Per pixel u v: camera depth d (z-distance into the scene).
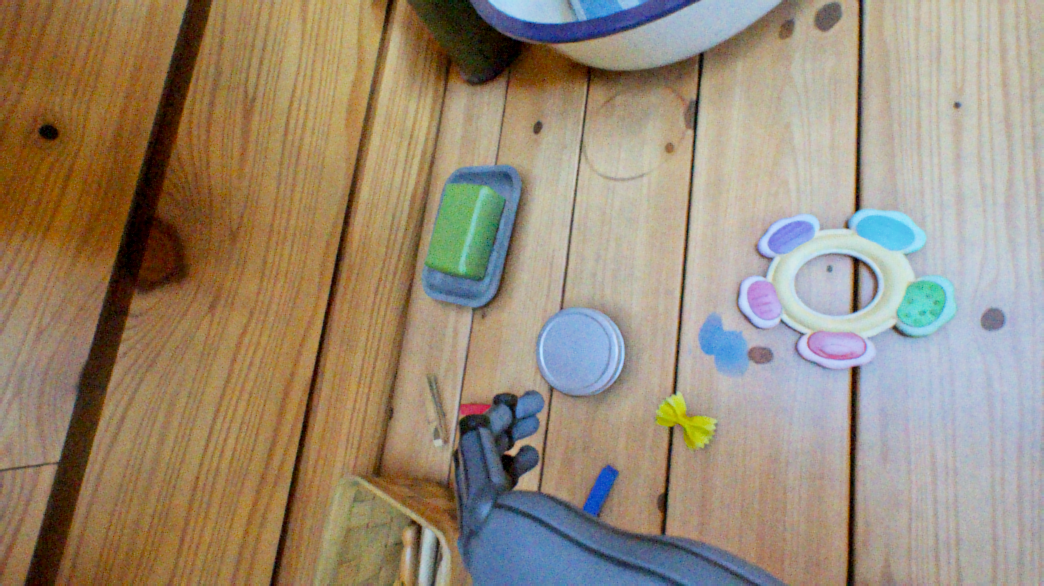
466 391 0.364
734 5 0.226
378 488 0.291
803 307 0.232
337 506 0.313
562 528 0.091
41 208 0.208
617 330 0.282
